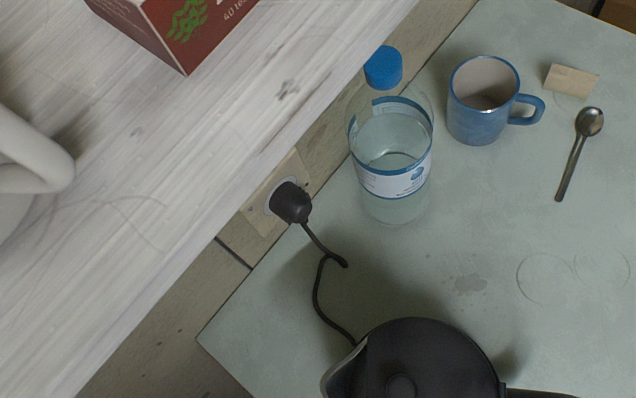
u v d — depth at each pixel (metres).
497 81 0.696
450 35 0.794
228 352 0.679
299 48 0.215
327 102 0.219
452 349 0.425
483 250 0.669
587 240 0.652
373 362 0.433
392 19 0.222
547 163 0.696
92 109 0.222
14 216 0.199
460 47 0.783
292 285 0.696
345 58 0.211
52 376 0.182
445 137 0.735
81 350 0.184
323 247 0.636
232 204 0.205
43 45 0.240
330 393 0.444
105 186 0.207
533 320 0.629
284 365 0.660
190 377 0.767
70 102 0.225
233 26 0.223
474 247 0.672
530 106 0.729
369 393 0.426
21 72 0.236
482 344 0.629
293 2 0.224
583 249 0.649
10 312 0.194
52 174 0.162
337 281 0.687
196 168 0.202
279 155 0.212
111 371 0.578
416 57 0.751
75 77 0.230
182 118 0.212
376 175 0.549
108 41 0.234
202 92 0.215
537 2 0.787
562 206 0.672
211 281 0.644
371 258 0.690
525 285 0.645
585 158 0.689
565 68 0.682
